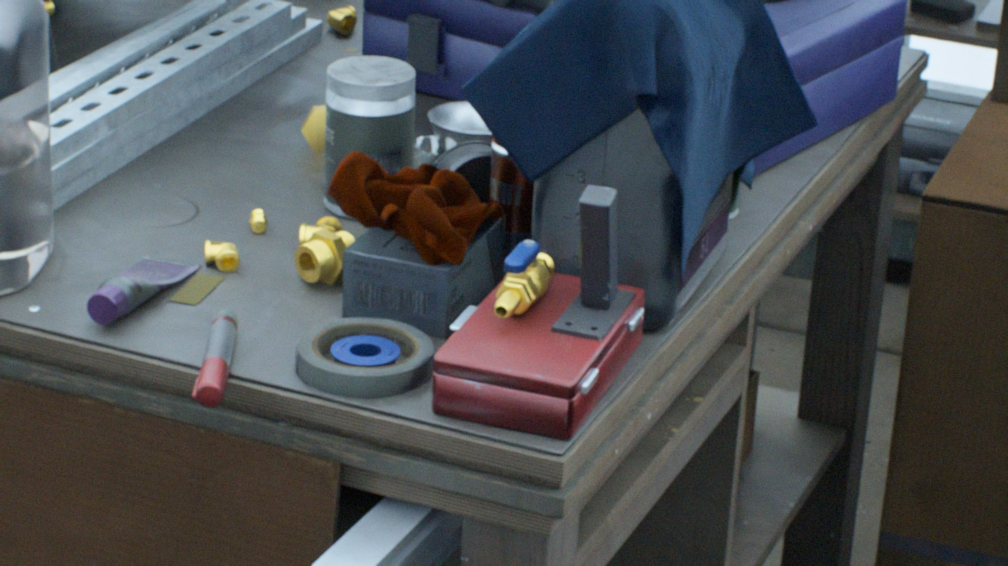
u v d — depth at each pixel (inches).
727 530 92.08
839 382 108.23
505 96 73.58
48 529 75.45
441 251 73.52
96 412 73.67
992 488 93.84
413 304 74.69
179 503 73.27
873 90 95.61
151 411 73.34
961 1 167.90
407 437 69.79
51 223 78.51
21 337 74.26
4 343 74.62
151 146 88.77
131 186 85.23
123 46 91.87
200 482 72.79
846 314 106.89
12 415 74.94
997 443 93.05
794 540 112.08
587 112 73.33
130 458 73.58
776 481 103.98
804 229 88.95
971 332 91.81
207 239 81.14
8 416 75.01
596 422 70.35
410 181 77.57
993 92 100.60
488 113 73.79
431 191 75.42
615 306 72.64
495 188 78.90
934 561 95.94
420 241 73.64
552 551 70.71
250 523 72.44
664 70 71.72
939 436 93.85
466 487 69.69
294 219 83.13
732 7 76.78
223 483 72.47
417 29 94.22
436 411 69.82
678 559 93.43
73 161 83.11
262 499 72.06
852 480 110.75
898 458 94.84
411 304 74.72
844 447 109.30
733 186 84.49
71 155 83.10
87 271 78.20
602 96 72.96
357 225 82.91
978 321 91.55
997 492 93.82
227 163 87.76
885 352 162.48
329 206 83.72
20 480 75.42
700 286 79.49
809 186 88.91
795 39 89.85
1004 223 89.70
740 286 83.02
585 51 72.67
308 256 78.14
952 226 90.49
